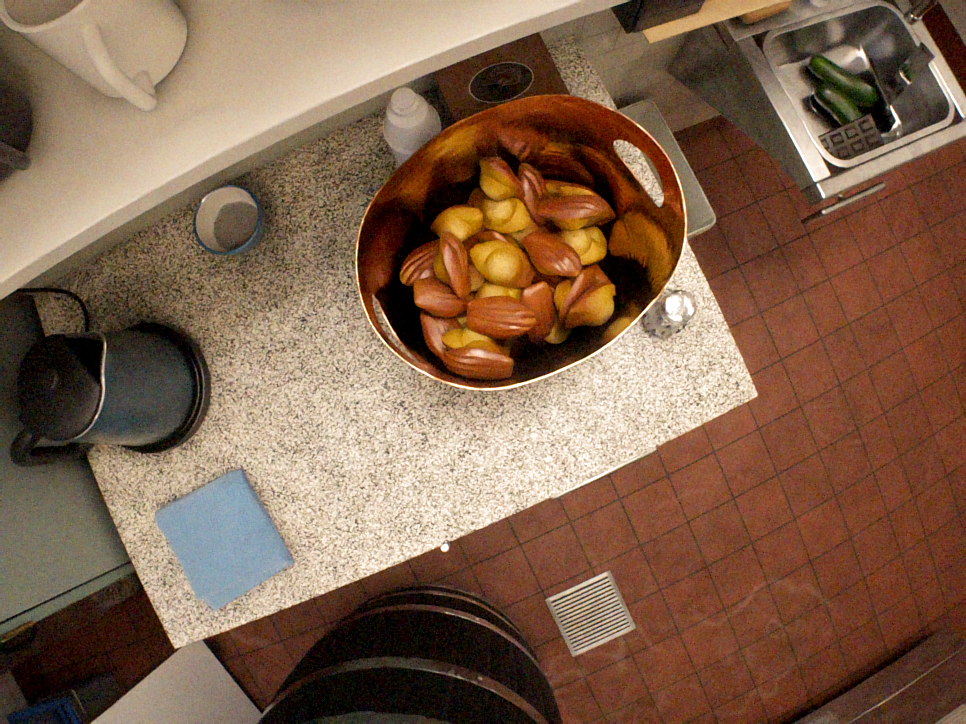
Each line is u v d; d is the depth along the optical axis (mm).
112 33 278
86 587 694
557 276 716
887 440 1682
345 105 358
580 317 653
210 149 341
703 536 1672
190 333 798
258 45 344
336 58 343
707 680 1652
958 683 1301
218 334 798
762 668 1652
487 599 1659
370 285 594
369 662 1050
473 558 1672
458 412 793
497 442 791
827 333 1697
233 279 801
